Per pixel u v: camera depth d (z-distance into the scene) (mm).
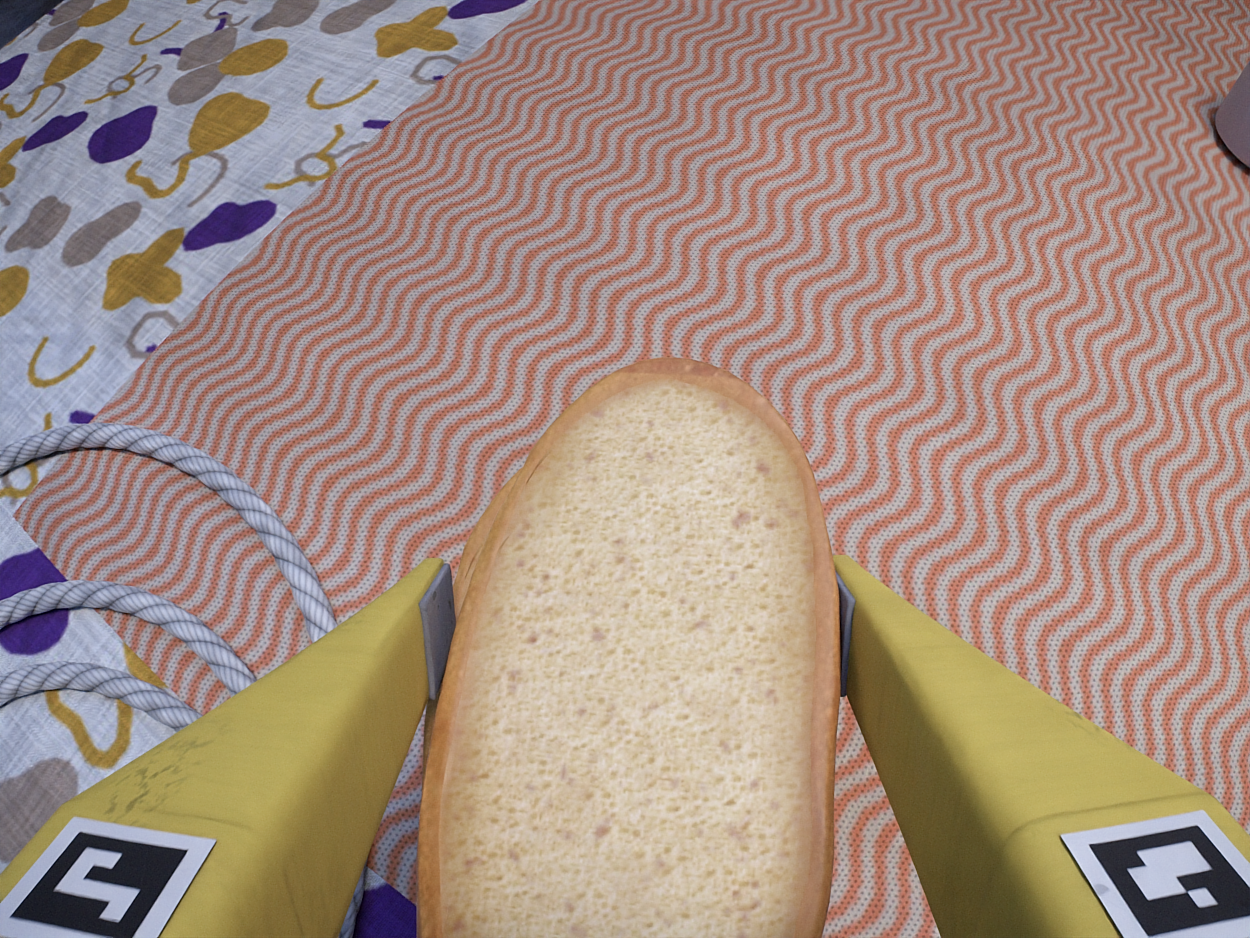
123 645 264
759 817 117
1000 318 304
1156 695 233
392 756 109
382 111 386
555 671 130
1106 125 356
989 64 379
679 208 339
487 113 377
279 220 355
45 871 59
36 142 414
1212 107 363
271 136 385
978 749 82
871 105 365
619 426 148
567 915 113
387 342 316
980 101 365
